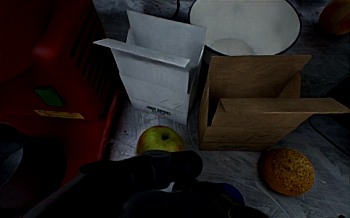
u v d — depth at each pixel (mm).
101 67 316
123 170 108
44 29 209
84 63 265
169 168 134
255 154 344
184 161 139
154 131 300
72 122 345
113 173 100
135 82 303
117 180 102
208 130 267
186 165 139
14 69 197
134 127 374
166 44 296
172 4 536
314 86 403
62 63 222
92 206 73
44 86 249
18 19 181
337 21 424
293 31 360
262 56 226
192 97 328
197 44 275
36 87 249
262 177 318
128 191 108
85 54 266
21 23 184
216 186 156
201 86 412
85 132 336
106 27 503
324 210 303
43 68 216
